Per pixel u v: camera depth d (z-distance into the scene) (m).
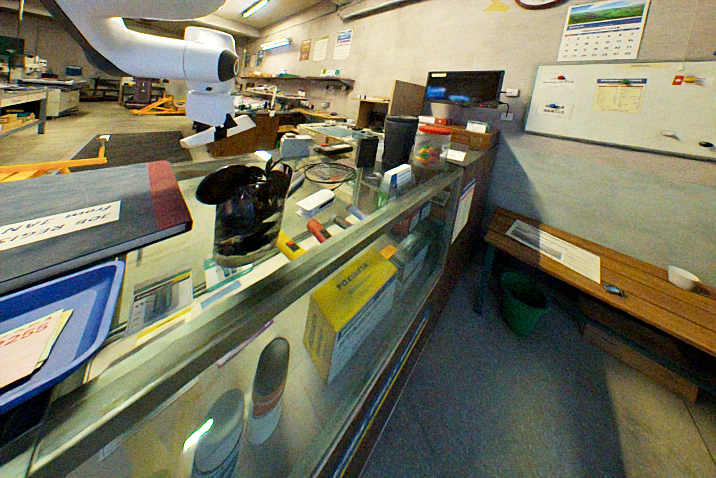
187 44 0.333
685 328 0.545
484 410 0.571
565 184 0.994
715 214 0.728
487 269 0.828
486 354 0.701
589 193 0.938
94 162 1.096
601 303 0.887
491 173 1.178
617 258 0.797
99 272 0.187
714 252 0.724
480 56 1.307
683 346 0.749
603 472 0.490
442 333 0.752
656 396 0.637
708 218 0.737
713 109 0.740
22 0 3.065
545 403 0.597
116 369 0.141
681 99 0.787
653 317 0.567
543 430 0.545
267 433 0.315
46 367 0.130
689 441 0.552
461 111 1.359
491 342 0.739
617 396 0.628
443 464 0.479
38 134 2.443
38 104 2.451
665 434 0.560
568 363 0.699
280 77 2.873
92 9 0.189
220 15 3.693
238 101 2.414
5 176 0.897
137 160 1.985
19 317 0.155
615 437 0.546
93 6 0.185
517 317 0.765
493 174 1.203
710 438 0.561
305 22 2.967
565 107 1.006
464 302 0.880
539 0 1.113
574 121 0.981
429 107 1.519
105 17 0.206
